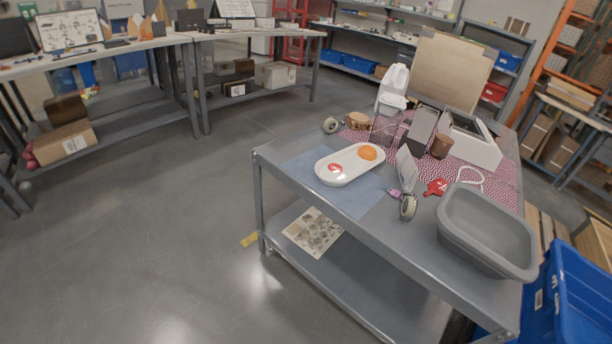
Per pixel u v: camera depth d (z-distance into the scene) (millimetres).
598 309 498
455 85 1115
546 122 1958
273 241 981
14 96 1850
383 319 760
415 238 548
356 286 860
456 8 2630
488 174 853
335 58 3920
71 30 1085
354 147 808
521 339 485
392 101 755
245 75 2810
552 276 481
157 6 2741
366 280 885
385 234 549
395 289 862
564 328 341
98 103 1875
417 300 827
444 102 1202
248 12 2070
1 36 831
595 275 493
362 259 962
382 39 3018
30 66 748
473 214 589
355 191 658
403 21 3167
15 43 928
